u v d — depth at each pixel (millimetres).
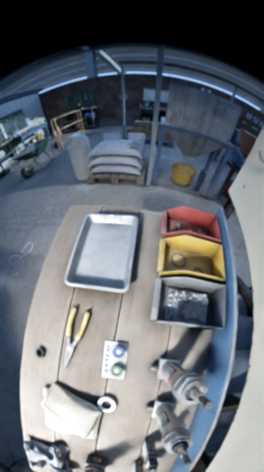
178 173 1505
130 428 289
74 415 269
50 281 402
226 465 79
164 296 386
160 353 350
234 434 119
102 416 300
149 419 298
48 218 1541
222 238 362
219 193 1571
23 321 1204
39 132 2474
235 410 348
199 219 423
